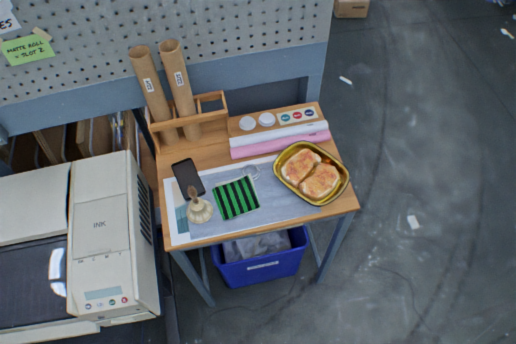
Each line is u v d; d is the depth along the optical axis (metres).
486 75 2.639
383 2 3.137
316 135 1.210
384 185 2.167
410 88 2.573
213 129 1.267
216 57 1.075
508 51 2.788
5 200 1.099
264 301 1.842
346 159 2.271
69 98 1.068
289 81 1.369
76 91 1.053
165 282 1.664
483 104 2.485
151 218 1.337
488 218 2.028
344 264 1.928
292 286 1.877
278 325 1.777
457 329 1.720
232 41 1.038
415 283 1.856
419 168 2.221
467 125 2.388
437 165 2.228
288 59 1.141
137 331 1.774
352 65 2.706
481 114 2.436
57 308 0.969
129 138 1.803
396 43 2.835
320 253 1.965
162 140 1.225
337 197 1.090
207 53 1.055
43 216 1.068
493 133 2.348
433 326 1.736
